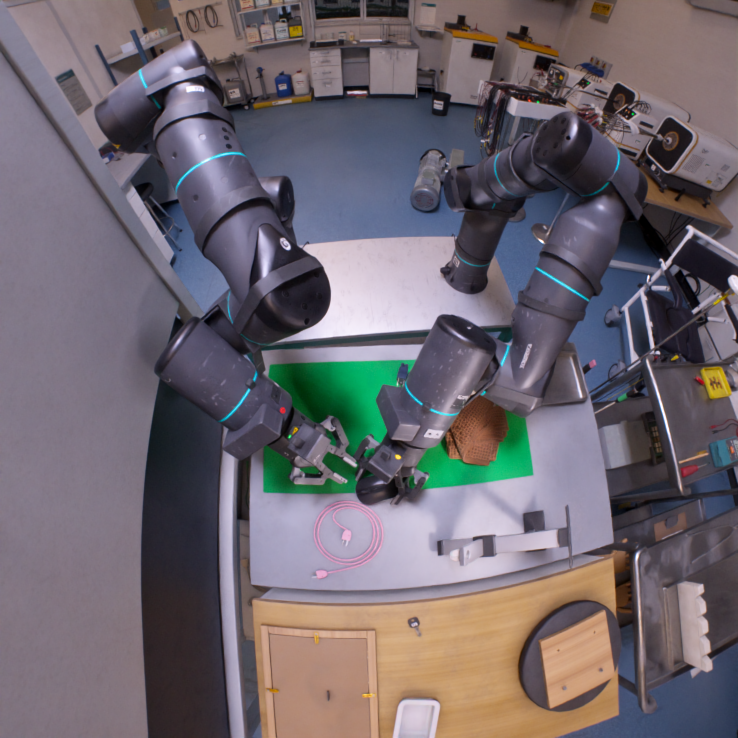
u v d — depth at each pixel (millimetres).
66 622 162
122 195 279
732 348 1357
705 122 1333
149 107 270
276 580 541
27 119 136
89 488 240
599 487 594
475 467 634
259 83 3468
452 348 405
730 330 1364
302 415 483
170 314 433
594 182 315
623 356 1711
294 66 3287
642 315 1860
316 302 350
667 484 1331
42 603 147
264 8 2315
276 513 602
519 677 430
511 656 468
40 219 176
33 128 144
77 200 216
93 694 156
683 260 1087
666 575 510
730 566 480
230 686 425
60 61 1022
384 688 454
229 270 319
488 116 1645
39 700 110
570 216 355
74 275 230
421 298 988
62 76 1076
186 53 240
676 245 2003
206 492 555
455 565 550
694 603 424
